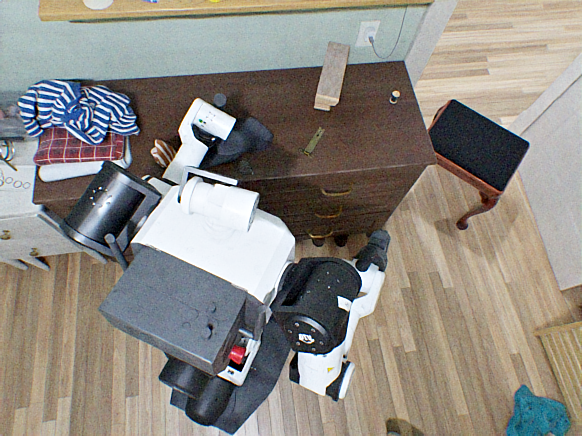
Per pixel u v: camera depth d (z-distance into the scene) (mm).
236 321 670
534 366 2029
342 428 1859
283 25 1428
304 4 1112
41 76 1480
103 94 1320
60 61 1430
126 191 736
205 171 633
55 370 1876
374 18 1460
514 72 2812
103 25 1324
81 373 1878
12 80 1478
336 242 2194
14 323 1946
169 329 624
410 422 1889
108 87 1412
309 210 1732
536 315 2133
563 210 2136
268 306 721
